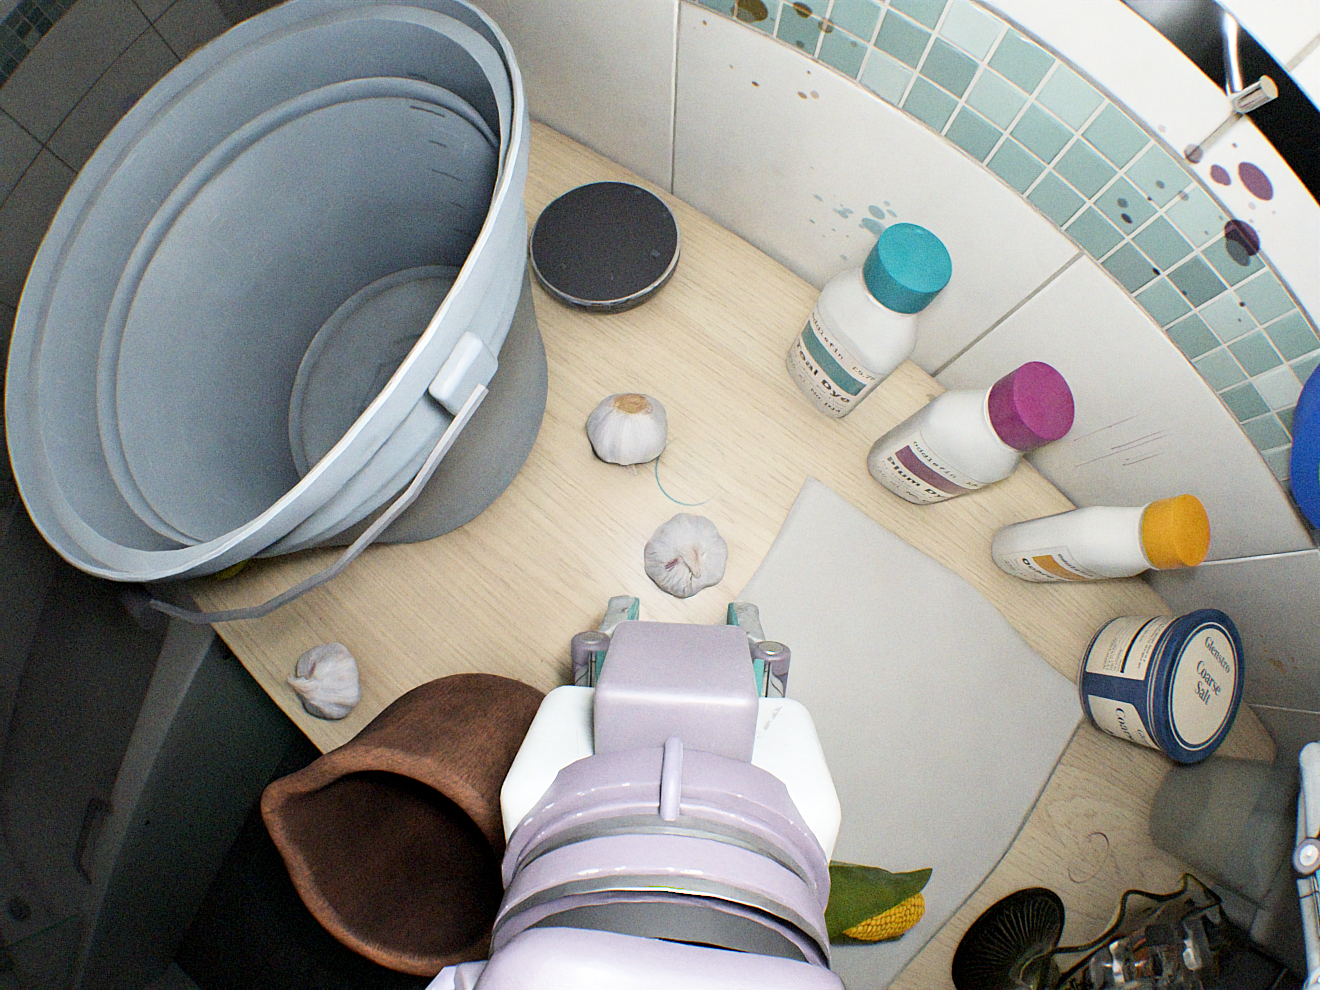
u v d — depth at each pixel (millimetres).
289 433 359
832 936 274
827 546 372
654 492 376
